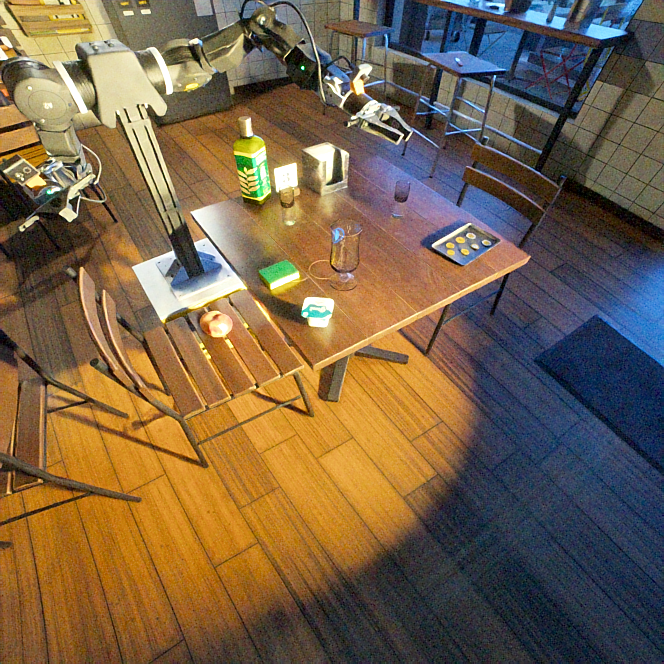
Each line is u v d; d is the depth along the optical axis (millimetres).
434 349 1714
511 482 1349
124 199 2399
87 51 679
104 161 2727
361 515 1274
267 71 3582
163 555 1167
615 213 2433
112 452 1375
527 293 1948
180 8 2515
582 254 2169
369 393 1572
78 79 696
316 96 3572
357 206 1148
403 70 3264
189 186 2493
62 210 613
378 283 948
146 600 1086
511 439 1455
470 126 3038
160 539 1197
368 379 1612
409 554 1196
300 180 1234
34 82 657
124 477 1319
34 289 1884
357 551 1200
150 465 1353
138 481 1314
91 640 1023
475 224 1113
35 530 1192
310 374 1620
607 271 2085
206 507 1271
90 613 1060
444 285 951
